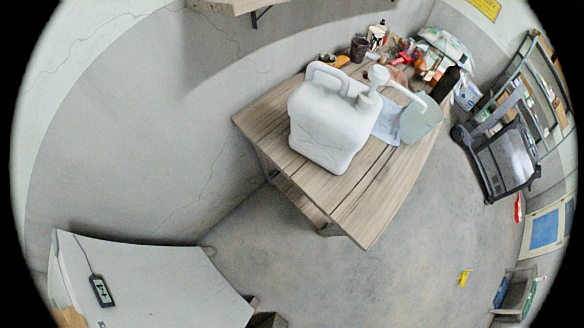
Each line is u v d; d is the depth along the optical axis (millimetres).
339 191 478
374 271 1024
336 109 322
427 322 782
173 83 333
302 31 504
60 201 155
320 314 913
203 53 337
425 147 538
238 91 523
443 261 998
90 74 140
